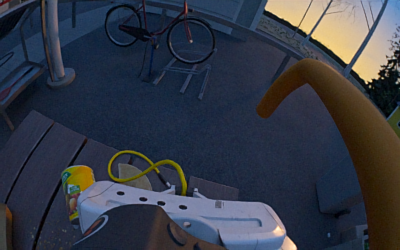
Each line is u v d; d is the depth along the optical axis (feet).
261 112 0.166
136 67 6.165
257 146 5.218
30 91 3.683
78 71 5.068
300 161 5.395
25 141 0.927
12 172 0.706
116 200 0.417
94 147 1.203
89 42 6.730
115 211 0.204
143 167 1.248
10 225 0.438
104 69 5.551
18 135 0.913
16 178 0.716
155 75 6.131
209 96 6.199
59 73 4.201
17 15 1.598
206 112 5.549
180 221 0.348
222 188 1.332
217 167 4.271
